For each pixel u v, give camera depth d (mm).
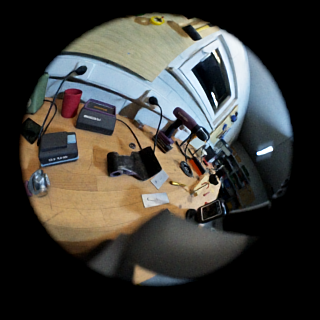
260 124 848
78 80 185
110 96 347
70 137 130
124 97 387
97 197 141
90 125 223
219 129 1087
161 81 384
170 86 425
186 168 527
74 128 195
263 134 880
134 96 370
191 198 347
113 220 127
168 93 463
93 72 183
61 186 89
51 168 85
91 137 232
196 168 602
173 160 488
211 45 177
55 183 80
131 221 149
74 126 198
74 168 139
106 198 155
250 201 1865
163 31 103
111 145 274
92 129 237
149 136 500
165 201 252
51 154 79
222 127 1083
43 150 60
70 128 182
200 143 668
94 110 224
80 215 86
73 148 131
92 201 127
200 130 374
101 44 89
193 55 289
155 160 275
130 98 407
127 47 155
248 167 2516
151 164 274
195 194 373
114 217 134
